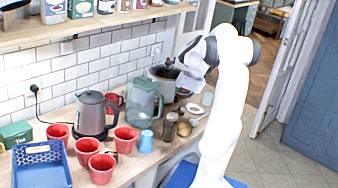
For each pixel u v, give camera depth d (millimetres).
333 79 2720
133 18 1501
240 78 1053
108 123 1636
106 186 1271
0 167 1258
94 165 1293
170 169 1844
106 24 1387
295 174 2889
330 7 2952
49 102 1608
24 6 1192
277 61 2848
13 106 1448
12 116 1467
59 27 1247
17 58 1359
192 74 1638
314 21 3092
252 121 3573
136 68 2042
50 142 1285
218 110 1120
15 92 1425
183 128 1607
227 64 1079
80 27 1285
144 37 1964
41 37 1164
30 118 1557
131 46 1908
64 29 1236
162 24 2044
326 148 2952
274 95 3200
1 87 1360
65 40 1520
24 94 1468
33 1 1302
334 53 2647
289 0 7468
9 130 1351
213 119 1139
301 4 2577
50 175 1262
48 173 1269
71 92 1699
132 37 1881
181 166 1525
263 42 6122
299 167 2986
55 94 1616
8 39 1080
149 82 1559
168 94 1823
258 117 3158
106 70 1833
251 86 4347
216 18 5582
